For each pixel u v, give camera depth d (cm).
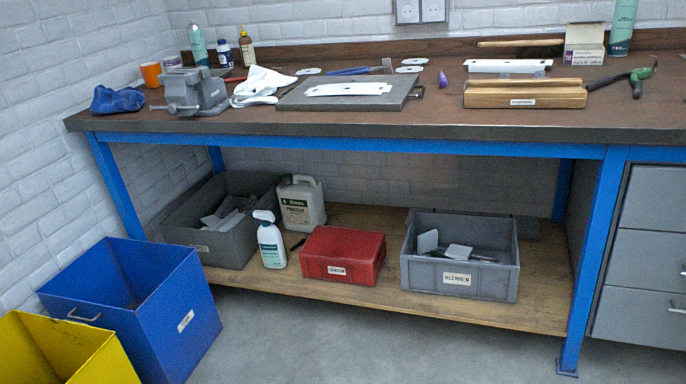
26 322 142.7
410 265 157.1
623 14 141.5
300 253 169.3
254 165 234.8
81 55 164.5
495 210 204.0
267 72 160.8
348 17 180.1
